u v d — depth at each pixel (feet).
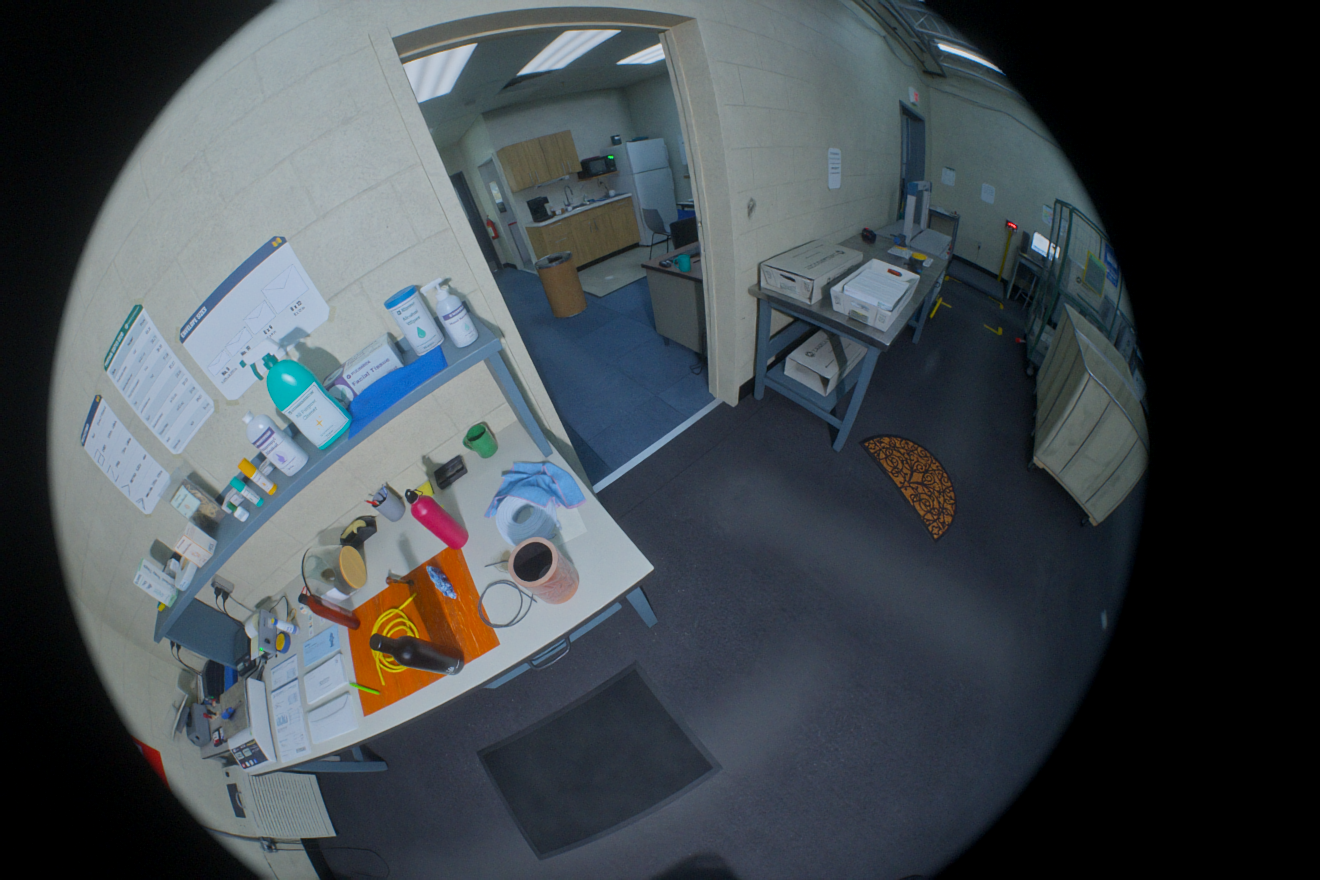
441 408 3.336
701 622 4.186
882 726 2.327
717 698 3.420
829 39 2.109
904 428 5.076
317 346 2.246
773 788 2.348
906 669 2.676
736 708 3.256
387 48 1.008
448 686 2.047
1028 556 2.444
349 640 2.438
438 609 2.531
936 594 3.103
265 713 1.770
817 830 1.671
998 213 5.246
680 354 8.327
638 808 2.588
